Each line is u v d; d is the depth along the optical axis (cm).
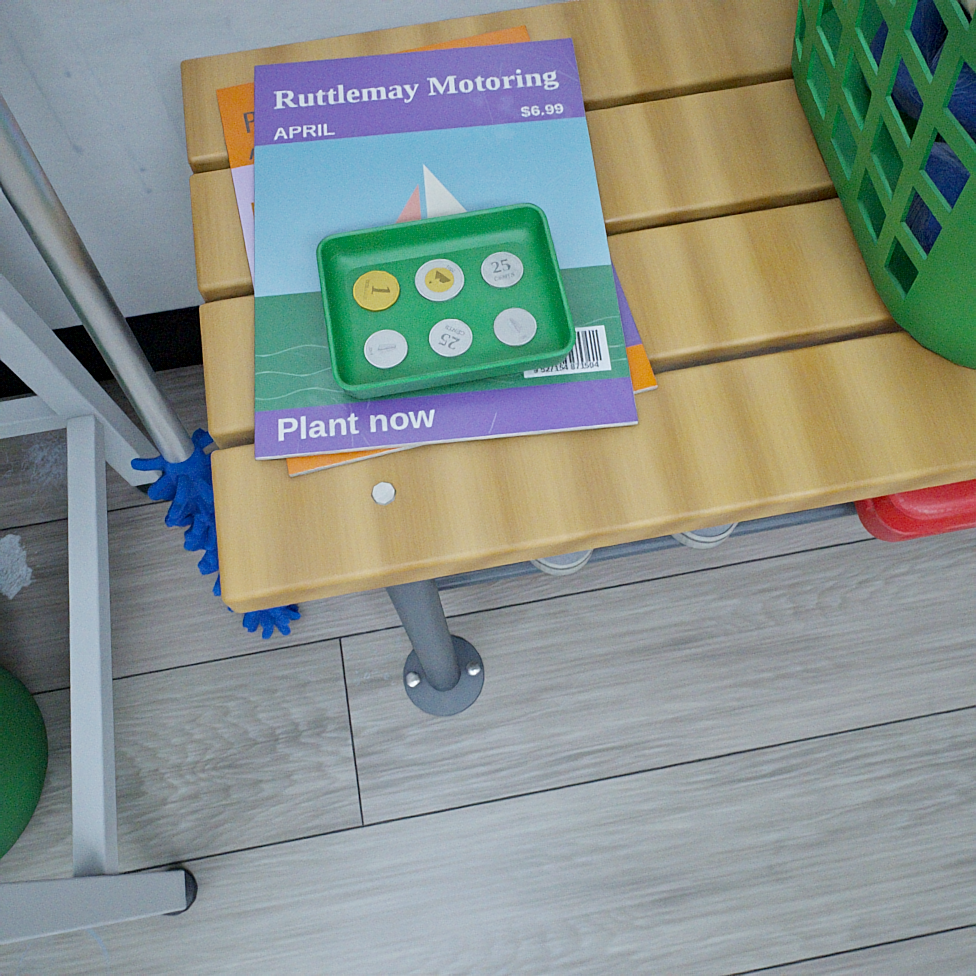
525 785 85.7
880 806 84.5
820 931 80.8
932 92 39.1
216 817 85.2
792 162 56.0
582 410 49.2
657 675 89.3
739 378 50.6
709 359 52.6
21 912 53.6
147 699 89.4
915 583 92.2
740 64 59.0
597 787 85.6
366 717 88.3
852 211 52.6
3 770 77.5
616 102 59.0
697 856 83.2
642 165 56.2
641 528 47.9
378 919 81.8
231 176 56.5
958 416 49.5
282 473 49.1
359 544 47.5
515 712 88.2
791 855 83.1
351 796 85.7
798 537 94.2
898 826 83.8
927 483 49.9
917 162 42.3
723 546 94.0
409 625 63.4
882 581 92.3
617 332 50.9
